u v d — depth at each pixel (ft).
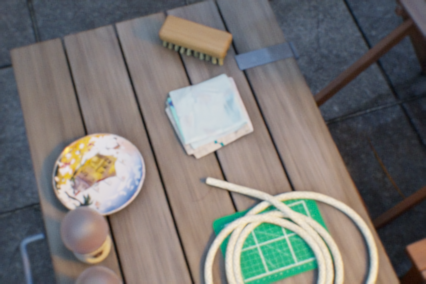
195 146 3.774
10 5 6.642
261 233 3.543
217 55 3.988
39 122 3.903
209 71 4.075
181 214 3.608
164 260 3.480
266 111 3.929
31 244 5.393
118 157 3.752
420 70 6.217
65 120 3.908
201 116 3.863
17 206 5.560
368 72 6.209
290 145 3.815
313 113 3.920
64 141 3.838
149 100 3.973
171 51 4.152
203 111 3.879
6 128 5.936
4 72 6.238
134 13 6.580
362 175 5.680
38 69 4.091
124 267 3.463
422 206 5.535
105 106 3.954
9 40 6.424
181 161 3.768
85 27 6.497
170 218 3.598
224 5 4.333
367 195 5.588
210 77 4.053
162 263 3.472
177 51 4.159
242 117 3.798
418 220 5.473
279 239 3.525
